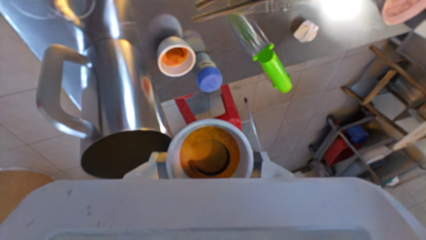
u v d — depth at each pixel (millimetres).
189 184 134
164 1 350
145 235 106
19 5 292
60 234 105
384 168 2858
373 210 118
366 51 1995
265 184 135
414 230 100
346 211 117
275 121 2391
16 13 297
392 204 117
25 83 1152
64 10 313
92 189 129
